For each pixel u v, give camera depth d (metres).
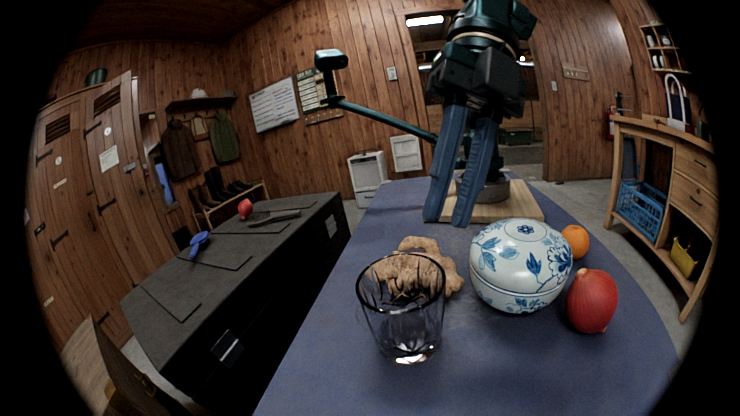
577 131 1.702
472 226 0.424
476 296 0.254
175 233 1.702
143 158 1.081
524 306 0.168
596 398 0.057
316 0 1.764
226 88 2.505
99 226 0.654
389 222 0.522
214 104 2.343
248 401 0.320
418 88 2.047
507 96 0.119
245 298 0.418
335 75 2.174
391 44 1.905
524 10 0.111
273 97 2.428
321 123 2.463
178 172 1.817
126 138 0.763
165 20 0.892
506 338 0.181
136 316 0.275
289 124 2.555
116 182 0.764
